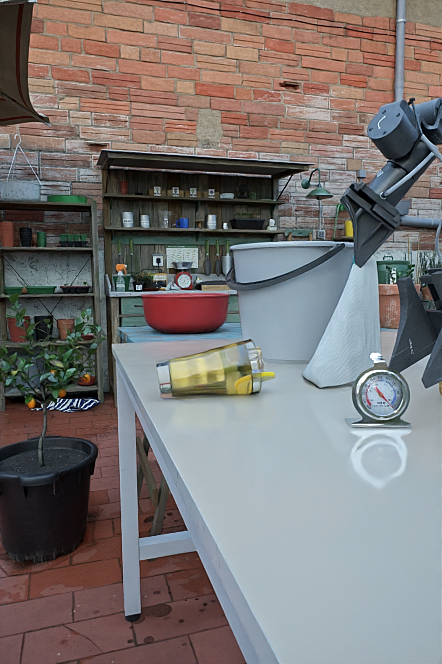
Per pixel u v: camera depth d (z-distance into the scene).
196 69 4.213
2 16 2.163
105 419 3.407
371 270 0.828
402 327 0.603
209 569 0.386
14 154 3.628
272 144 4.486
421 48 4.852
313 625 0.243
